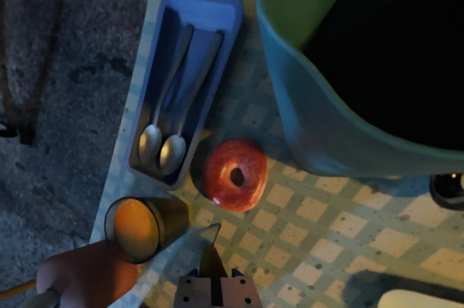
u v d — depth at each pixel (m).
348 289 0.235
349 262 0.229
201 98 0.263
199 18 0.246
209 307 0.177
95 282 0.281
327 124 0.083
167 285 0.344
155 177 0.298
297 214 0.242
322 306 0.248
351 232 0.224
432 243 0.203
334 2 0.114
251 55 0.235
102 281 0.291
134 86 0.305
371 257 0.221
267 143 0.242
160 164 0.295
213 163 0.247
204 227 0.296
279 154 0.239
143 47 0.289
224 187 0.250
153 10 0.275
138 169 0.308
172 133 0.289
